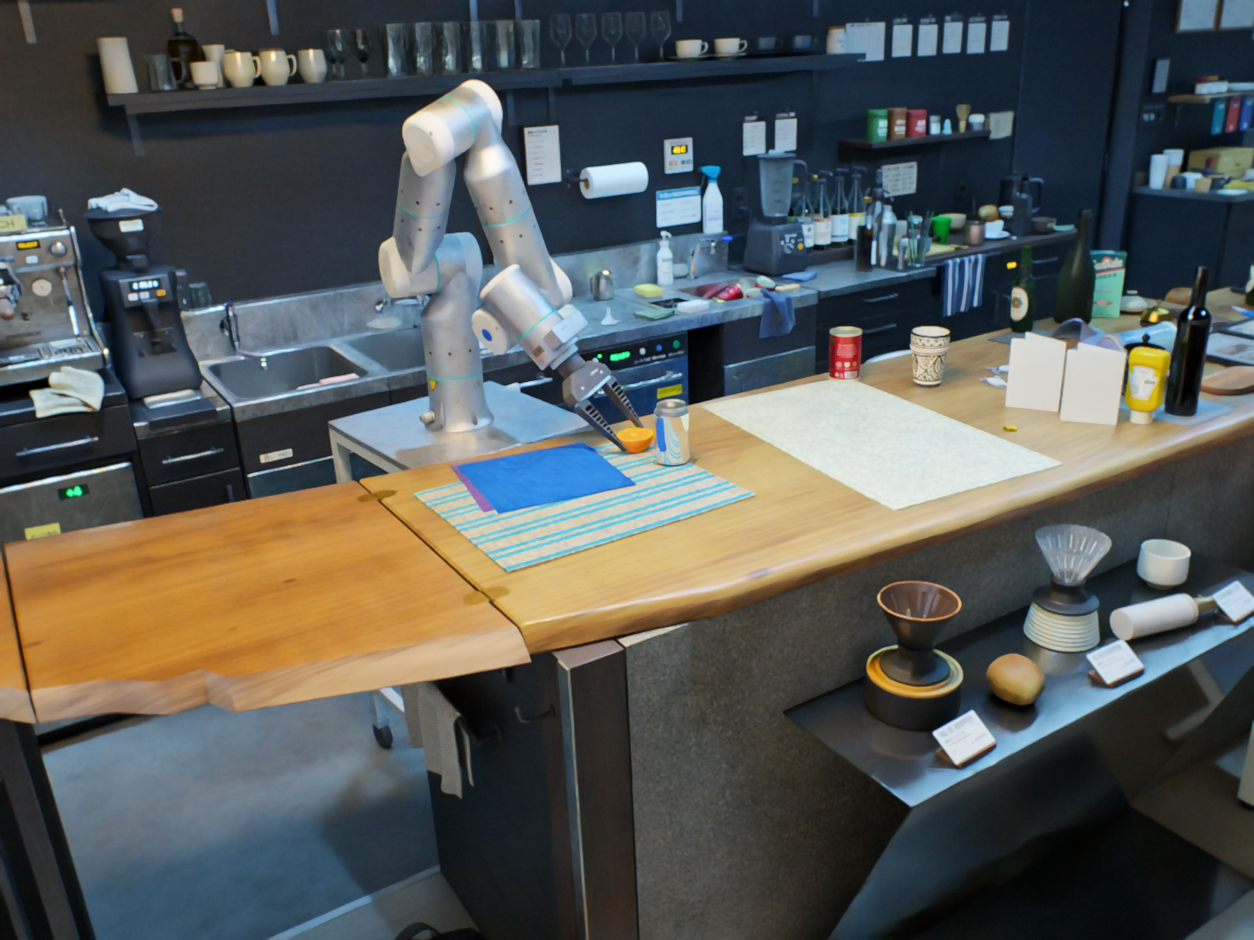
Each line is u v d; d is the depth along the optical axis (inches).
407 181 80.43
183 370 115.88
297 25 126.15
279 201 130.98
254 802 103.88
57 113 115.99
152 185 123.01
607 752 61.32
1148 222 217.99
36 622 61.58
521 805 71.38
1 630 60.87
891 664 67.52
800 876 74.99
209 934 88.40
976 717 65.07
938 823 64.80
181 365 115.85
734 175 165.81
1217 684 82.32
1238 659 80.23
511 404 101.00
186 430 110.21
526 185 147.09
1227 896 87.45
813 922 77.49
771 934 75.21
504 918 80.77
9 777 60.64
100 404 105.05
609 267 155.55
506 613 60.57
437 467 81.91
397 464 88.45
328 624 59.96
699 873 69.08
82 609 62.83
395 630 59.02
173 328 115.53
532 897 73.91
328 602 62.38
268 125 127.73
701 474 77.94
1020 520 76.34
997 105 191.71
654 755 63.65
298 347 133.37
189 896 92.53
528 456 82.90
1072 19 217.78
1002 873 86.87
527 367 129.48
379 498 76.61
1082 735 69.61
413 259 86.78
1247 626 75.81
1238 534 94.44
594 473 78.62
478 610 60.74
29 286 108.99
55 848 80.96
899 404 90.74
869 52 172.56
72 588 65.42
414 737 82.09
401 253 86.67
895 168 182.59
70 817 102.94
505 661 58.20
